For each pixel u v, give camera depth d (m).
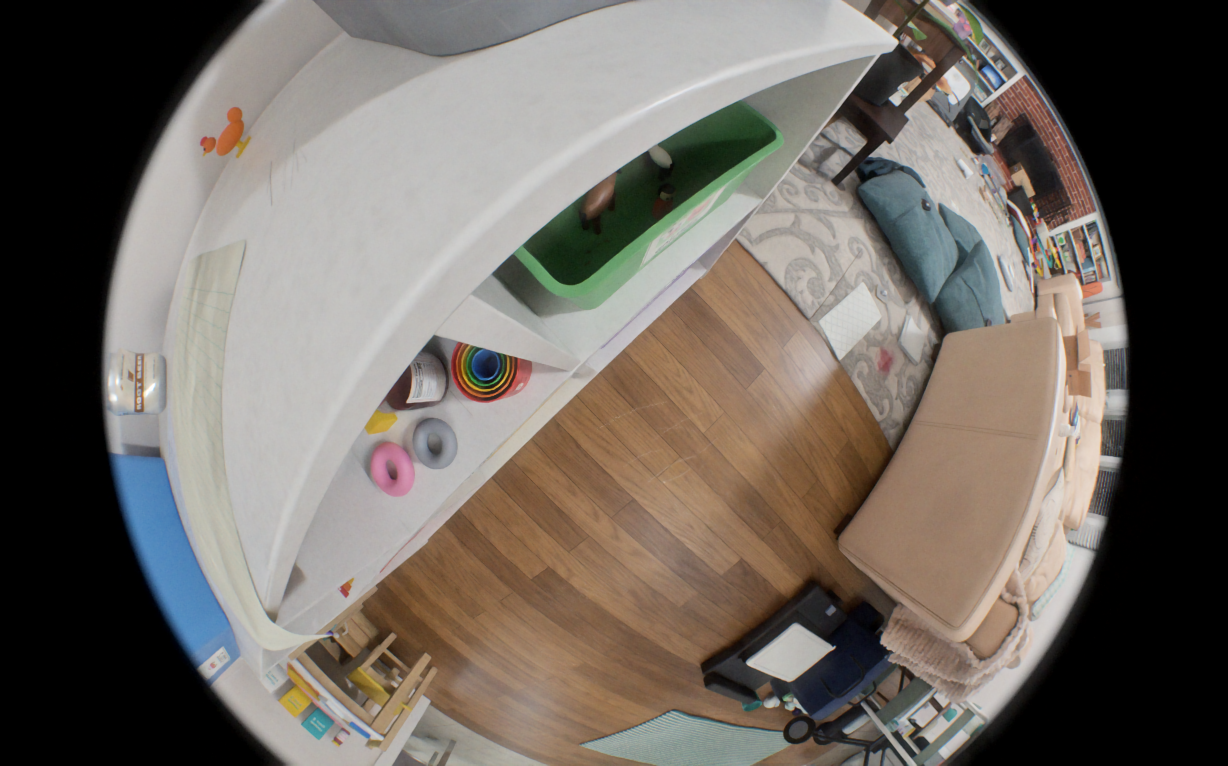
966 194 0.768
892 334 0.738
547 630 0.719
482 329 0.103
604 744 0.670
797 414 0.741
